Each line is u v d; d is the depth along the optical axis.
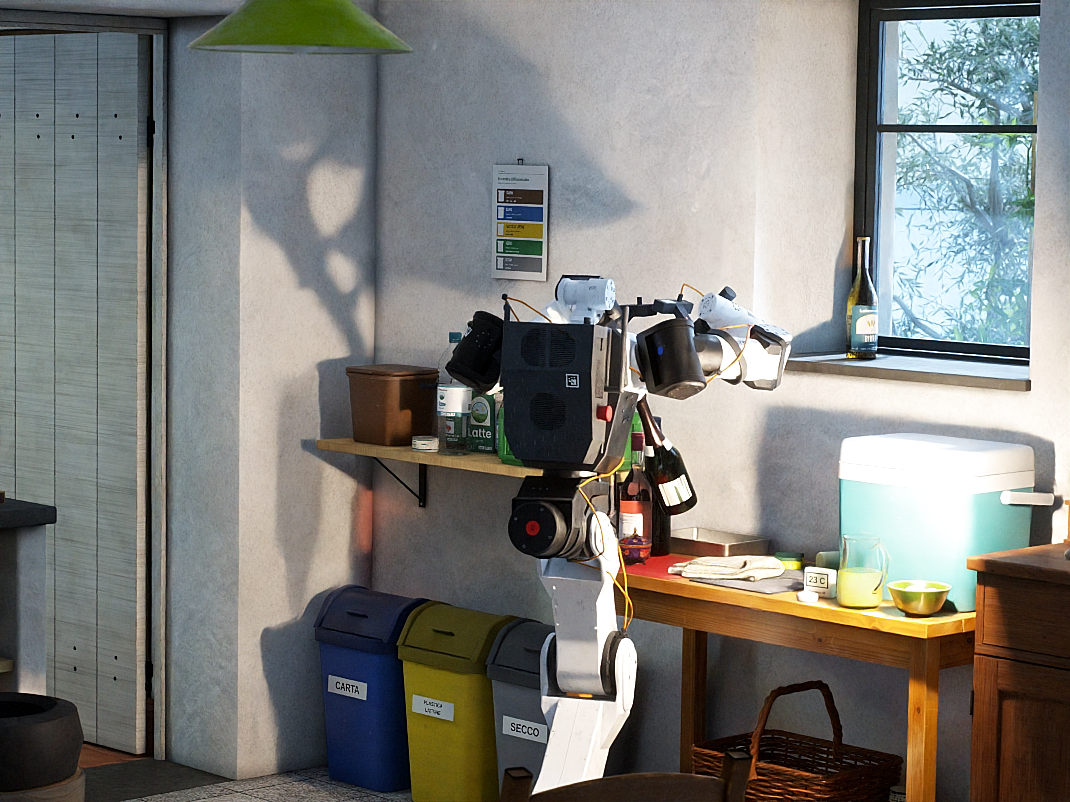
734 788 4.385
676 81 6.698
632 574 6.195
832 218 6.734
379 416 7.234
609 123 6.872
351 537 7.575
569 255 7.001
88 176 7.628
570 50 6.962
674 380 5.682
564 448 5.668
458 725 6.985
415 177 7.419
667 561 6.395
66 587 7.806
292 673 7.466
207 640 7.426
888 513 5.858
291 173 7.330
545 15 7.022
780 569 6.172
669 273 6.750
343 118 7.440
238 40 3.512
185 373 7.437
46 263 7.790
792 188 6.623
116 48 7.508
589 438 5.644
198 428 7.407
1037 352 5.961
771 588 5.997
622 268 6.866
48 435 7.827
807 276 6.687
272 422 7.351
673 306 6.224
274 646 7.414
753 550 6.478
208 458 7.381
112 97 7.532
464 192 7.279
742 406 6.595
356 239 7.504
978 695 5.543
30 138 7.812
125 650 7.626
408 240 7.455
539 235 7.066
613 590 6.298
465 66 7.250
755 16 6.507
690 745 6.673
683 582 6.089
